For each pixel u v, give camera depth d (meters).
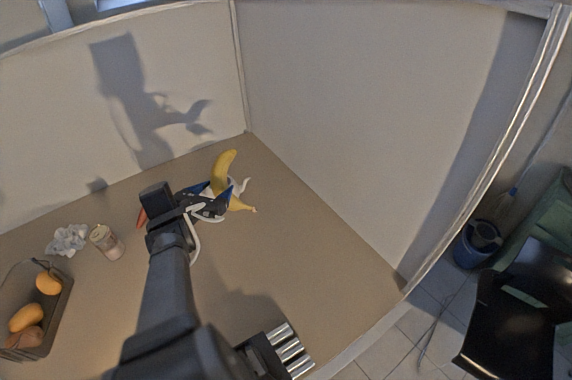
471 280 1.392
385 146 0.498
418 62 0.353
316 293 0.590
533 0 0.171
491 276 0.805
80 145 0.782
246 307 0.563
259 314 0.549
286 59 0.688
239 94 1.092
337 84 0.548
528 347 0.708
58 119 0.684
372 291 0.584
